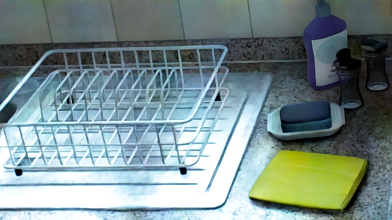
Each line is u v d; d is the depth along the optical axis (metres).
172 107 2.125
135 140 2.023
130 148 1.998
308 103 2.004
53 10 2.312
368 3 2.196
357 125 1.984
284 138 1.951
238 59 2.278
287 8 2.228
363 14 2.207
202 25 2.273
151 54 2.304
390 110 2.024
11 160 2.002
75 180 1.913
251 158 1.913
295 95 2.116
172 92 2.190
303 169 1.841
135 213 1.790
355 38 2.217
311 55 2.098
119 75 2.270
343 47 2.117
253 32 2.262
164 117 2.095
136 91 2.160
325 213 1.734
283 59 2.262
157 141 2.011
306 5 2.218
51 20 2.323
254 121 2.028
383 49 2.052
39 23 2.330
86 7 2.297
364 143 1.922
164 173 1.904
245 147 1.944
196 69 2.268
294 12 2.229
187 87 2.199
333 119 2.007
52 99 2.157
